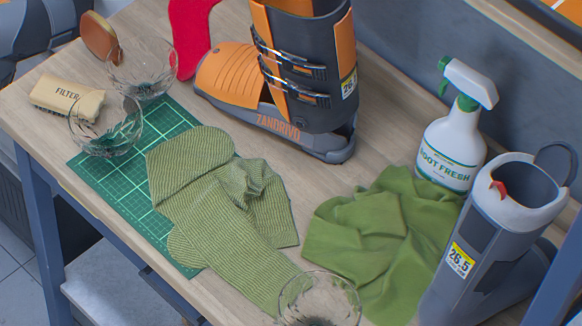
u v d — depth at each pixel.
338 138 1.820
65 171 1.890
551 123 1.731
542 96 1.712
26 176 2.132
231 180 1.853
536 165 1.532
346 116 1.789
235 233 1.790
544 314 1.228
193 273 1.778
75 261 2.504
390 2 1.851
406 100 1.916
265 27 1.680
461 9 1.733
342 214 1.810
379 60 1.922
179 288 1.784
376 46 1.947
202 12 2.065
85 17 1.960
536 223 1.470
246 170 1.864
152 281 1.881
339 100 1.757
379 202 1.795
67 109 1.917
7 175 2.528
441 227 1.808
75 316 2.686
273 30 1.680
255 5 1.662
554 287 1.186
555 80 1.671
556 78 1.667
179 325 2.415
